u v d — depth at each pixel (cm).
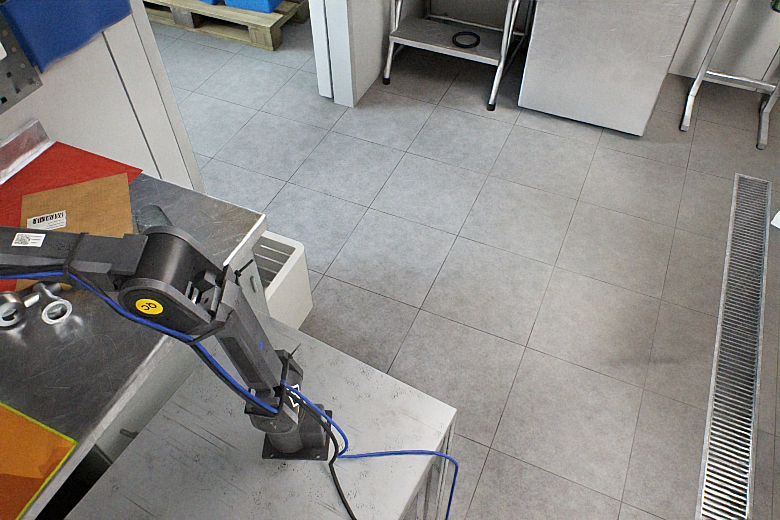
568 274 228.4
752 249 236.6
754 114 292.3
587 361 203.7
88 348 103.2
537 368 202.1
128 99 161.0
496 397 195.3
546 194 256.9
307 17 354.2
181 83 313.3
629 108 267.8
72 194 127.7
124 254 59.2
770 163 268.8
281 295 189.8
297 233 243.3
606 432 187.2
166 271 59.2
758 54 291.9
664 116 291.8
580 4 244.5
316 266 231.9
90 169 133.4
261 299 144.0
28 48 123.4
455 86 309.6
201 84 312.6
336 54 279.0
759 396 194.8
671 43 240.5
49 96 138.6
